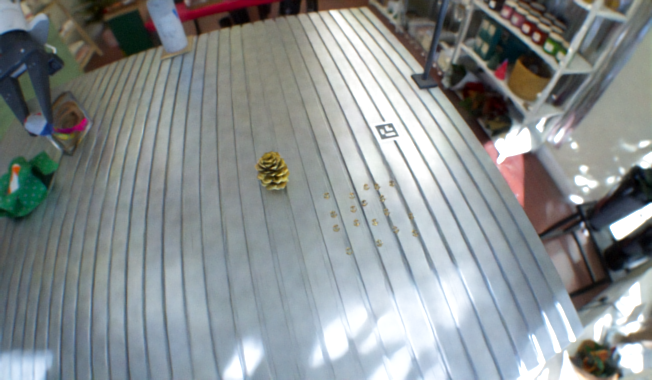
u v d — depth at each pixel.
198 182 0.575
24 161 0.582
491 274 0.459
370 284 0.459
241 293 0.451
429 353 0.393
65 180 0.586
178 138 0.648
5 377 0.308
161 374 0.368
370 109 0.688
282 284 0.472
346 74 0.771
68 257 0.476
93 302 0.424
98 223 0.520
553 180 1.566
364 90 0.749
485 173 0.590
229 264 0.491
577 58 1.094
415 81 0.745
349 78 0.760
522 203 1.477
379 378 0.376
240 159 0.607
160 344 0.395
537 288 0.437
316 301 0.445
